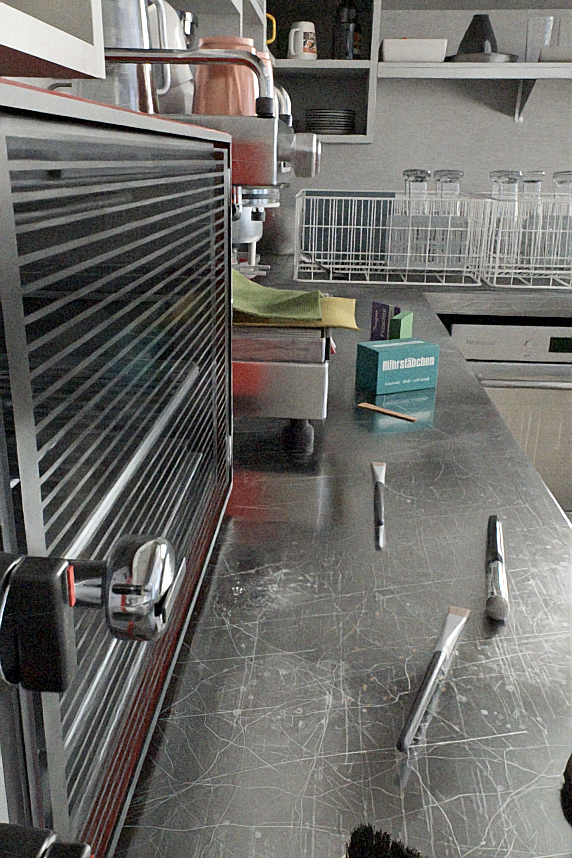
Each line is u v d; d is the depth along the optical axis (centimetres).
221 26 135.6
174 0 124.3
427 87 232.8
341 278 194.0
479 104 233.3
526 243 199.8
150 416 36.8
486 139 236.4
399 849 31.2
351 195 212.4
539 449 197.6
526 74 202.9
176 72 89.0
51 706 24.8
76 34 56.2
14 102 19.8
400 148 239.0
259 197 85.6
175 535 44.3
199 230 48.1
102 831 31.6
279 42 219.5
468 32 207.6
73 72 54.7
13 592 16.0
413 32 228.3
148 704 39.1
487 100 232.8
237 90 74.7
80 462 26.6
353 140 211.2
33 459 22.3
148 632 23.7
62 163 23.8
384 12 227.1
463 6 220.4
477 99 232.9
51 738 25.0
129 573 23.4
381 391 102.5
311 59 208.2
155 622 23.5
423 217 193.0
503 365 191.0
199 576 53.2
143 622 23.4
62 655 16.5
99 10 57.2
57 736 25.5
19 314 20.9
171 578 24.6
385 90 233.9
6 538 23.3
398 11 226.8
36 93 21.2
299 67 206.4
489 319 194.2
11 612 16.0
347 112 212.8
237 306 86.5
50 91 22.6
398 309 128.2
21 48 43.3
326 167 242.4
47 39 47.1
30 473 22.2
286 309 88.9
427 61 204.6
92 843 30.3
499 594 52.9
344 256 214.0
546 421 195.0
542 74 202.7
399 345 103.8
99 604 24.3
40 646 16.4
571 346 188.1
